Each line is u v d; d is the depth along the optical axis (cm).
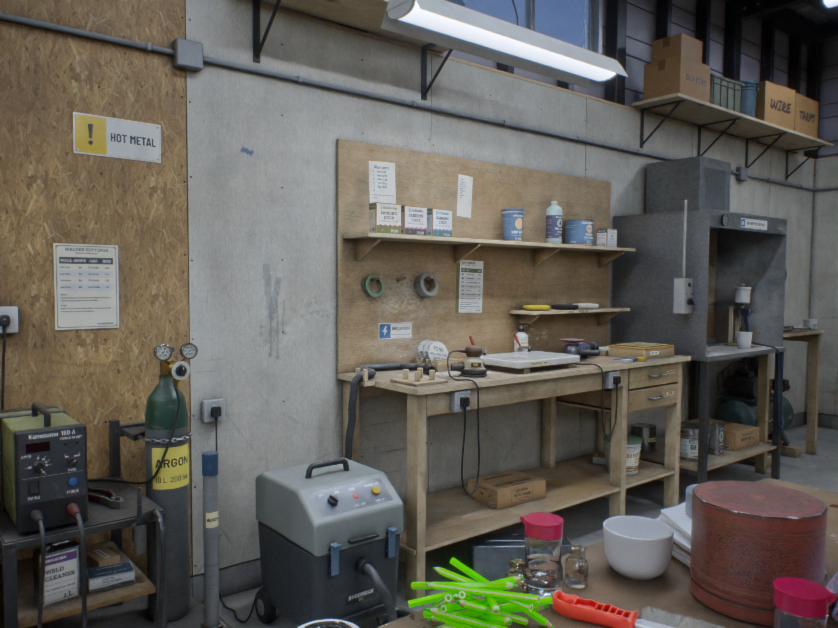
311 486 239.2
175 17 256.1
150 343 255.9
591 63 301.4
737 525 99.1
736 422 485.0
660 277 407.4
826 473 467.4
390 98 316.5
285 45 284.7
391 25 260.1
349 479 248.5
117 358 248.8
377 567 243.7
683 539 119.3
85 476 192.7
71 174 236.5
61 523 189.3
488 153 361.0
